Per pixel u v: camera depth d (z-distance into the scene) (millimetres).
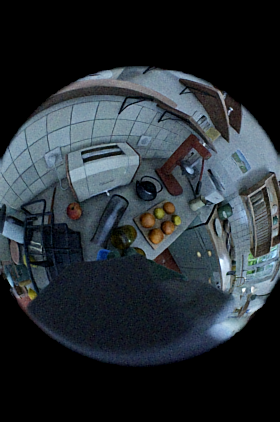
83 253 289
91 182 275
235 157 423
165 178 577
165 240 444
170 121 295
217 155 641
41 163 143
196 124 170
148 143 462
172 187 571
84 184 259
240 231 702
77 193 271
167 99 61
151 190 429
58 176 276
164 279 55
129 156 291
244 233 634
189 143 330
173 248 1238
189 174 428
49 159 166
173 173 687
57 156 191
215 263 677
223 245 708
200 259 871
